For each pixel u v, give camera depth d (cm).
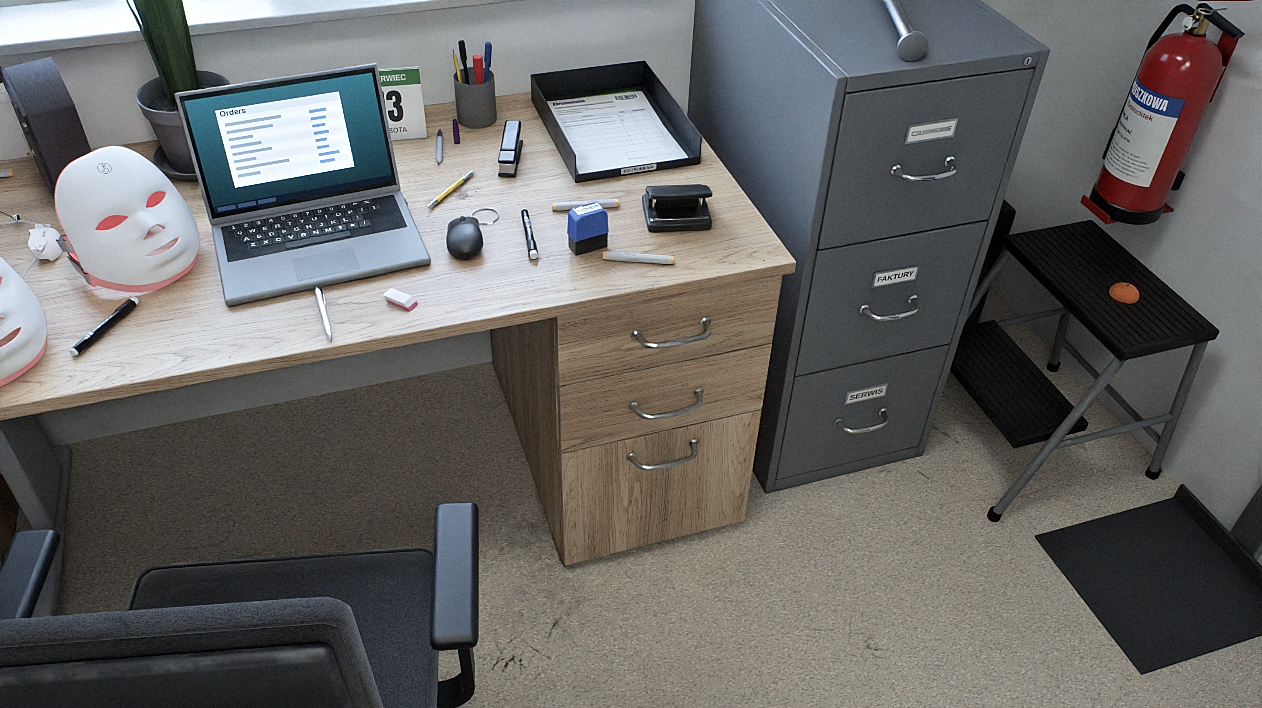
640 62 216.6
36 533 136.1
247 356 153.0
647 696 194.5
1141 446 247.6
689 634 205.0
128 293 163.4
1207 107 210.7
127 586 209.7
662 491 207.1
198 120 168.3
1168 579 217.4
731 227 181.8
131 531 220.3
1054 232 231.9
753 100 197.6
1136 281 218.5
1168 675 200.8
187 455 237.0
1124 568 219.3
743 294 178.4
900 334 211.5
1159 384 238.5
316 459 237.2
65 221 156.4
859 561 219.6
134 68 189.4
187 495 228.1
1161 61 199.3
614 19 213.5
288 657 91.5
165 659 90.8
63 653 91.0
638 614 208.1
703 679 197.5
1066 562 220.1
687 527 217.9
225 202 174.6
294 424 245.4
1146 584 216.3
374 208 180.0
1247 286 209.8
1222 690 198.6
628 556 219.0
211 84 190.5
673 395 189.5
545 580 213.8
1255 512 214.3
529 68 214.6
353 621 95.7
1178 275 226.7
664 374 185.1
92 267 158.9
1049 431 216.9
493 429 246.0
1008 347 236.9
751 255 175.6
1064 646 205.1
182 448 238.6
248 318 159.6
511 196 187.3
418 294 165.2
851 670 199.9
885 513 229.7
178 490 229.1
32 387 146.8
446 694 151.1
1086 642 206.0
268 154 174.3
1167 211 223.9
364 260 168.9
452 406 251.4
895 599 212.5
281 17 188.5
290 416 247.4
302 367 246.2
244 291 162.0
